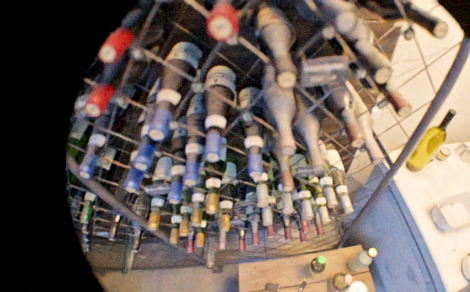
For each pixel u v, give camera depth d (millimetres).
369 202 744
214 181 552
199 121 469
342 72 319
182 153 509
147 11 227
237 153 787
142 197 810
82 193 756
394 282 809
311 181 786
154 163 758
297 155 769
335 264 933
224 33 198
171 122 350
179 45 407
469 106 820
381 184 643
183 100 363
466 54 284
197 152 436
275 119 402
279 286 875
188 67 374
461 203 663
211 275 1291
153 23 243
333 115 432
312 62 298
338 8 197
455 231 604
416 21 242
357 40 300
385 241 870
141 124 461
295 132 484
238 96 551
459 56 296
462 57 292
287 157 515
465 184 722
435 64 632
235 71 524
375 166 896
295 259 951
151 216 561
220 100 412
